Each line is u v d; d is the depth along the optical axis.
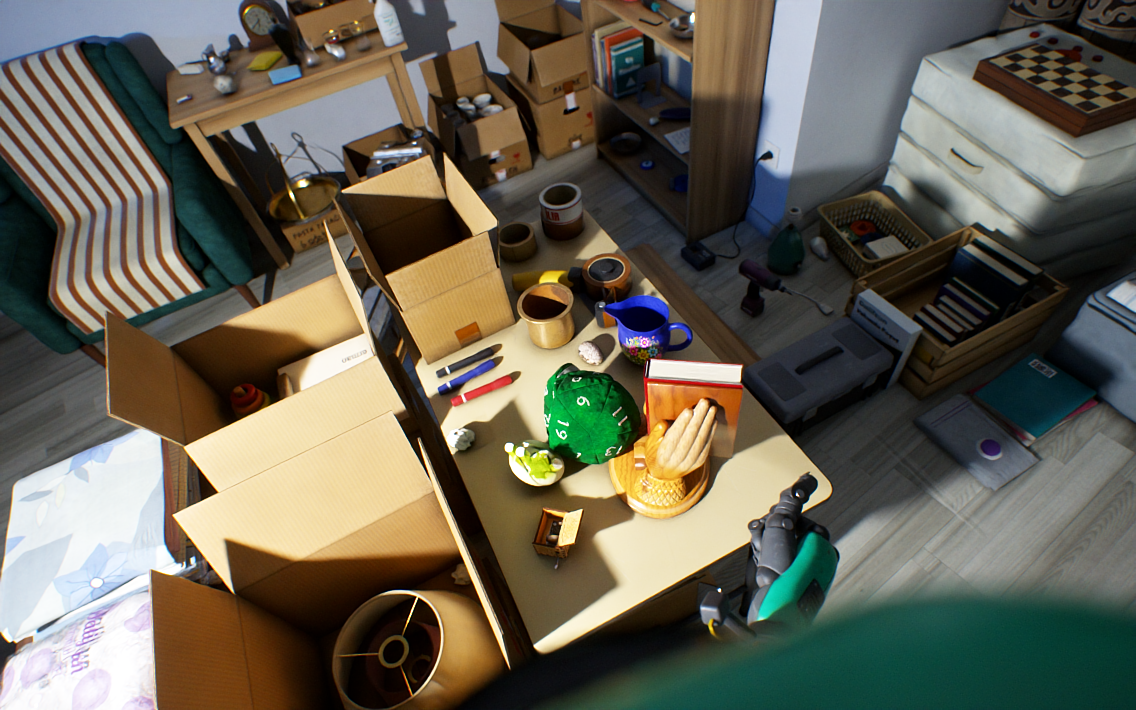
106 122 2.244
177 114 2.169
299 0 2.429
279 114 2.733
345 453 1.056
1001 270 1.805
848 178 2.408
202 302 2.657
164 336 2.549
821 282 2.232
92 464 1.315
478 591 0.959
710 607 0.503
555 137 2.914
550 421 0.971
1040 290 2.071
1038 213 1.818
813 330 2.097
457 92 2.943
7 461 2.228
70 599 1.117
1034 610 0.061
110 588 1.141
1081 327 1.733
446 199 1.342
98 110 2.216
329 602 1.224
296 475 1.038
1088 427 1.740
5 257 2.053
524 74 2.669
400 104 2.853
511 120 2.722
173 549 1.186
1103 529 1.562
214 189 2.329
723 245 2.429
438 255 1.068
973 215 2.046
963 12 2.175
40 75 2.104
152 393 1.115
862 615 0.066
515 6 2.793
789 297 2.207
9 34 2.169
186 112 2.169
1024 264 1.807
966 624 0.061
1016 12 2.205
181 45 2.408
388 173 1.259
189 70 2.379
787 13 1.832
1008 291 1.795
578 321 1.277
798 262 2.218
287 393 1.341
